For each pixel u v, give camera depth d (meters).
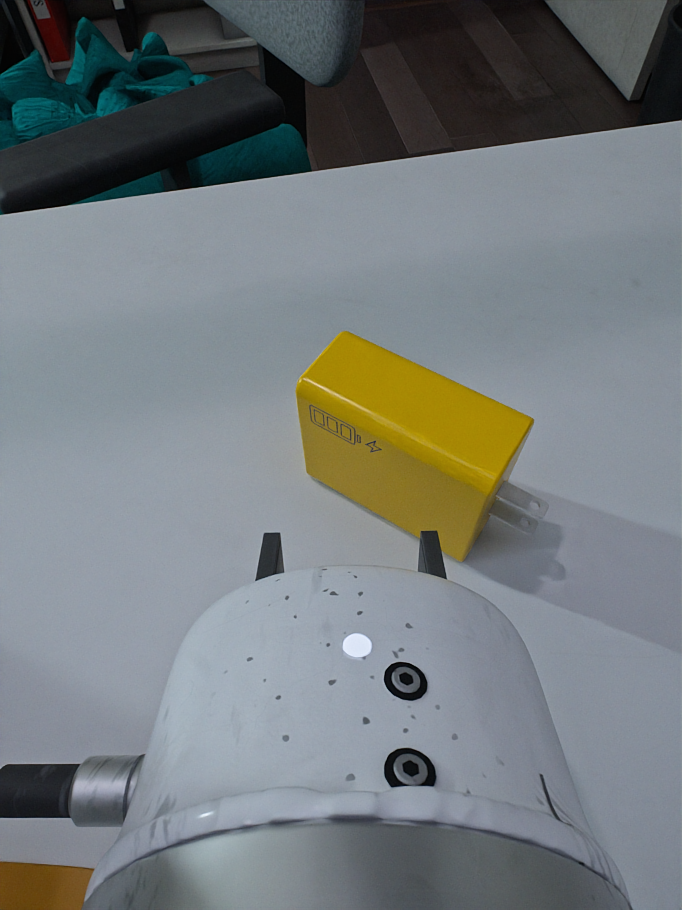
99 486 0.234
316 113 1.713
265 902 0.056
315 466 0.219
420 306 0.283
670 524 0.219
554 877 0.062
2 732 0.186
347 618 0.101
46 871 0.161
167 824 0.068
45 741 0.184
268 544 0.141
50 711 0.189
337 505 0.227
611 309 0.279
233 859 0.060
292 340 0.273
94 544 0.220
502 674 0.099
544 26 1.974
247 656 0.098
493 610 0.114
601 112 1.680
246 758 0.082
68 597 0.209
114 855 0.071
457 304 0.284
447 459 0.168
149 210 0.329
